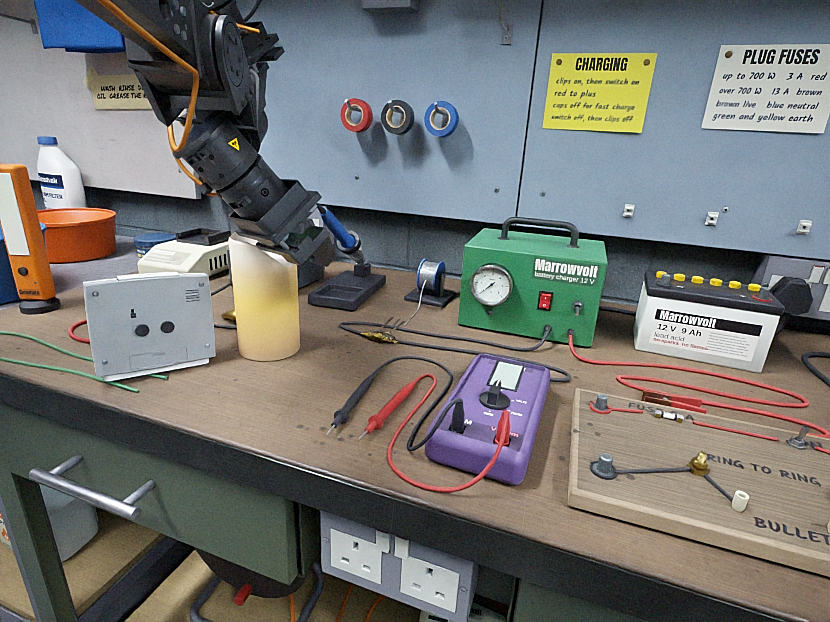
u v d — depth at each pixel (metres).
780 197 0.693
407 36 0.804
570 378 0.558
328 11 0.837
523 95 0.770
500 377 0.502
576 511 0.367
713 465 0.399
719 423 0.460
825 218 0.682
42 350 0.572
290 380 0.533
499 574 0.442
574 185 0.785
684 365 0.616
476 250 0.655
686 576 0.317
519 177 0.812
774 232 0.709
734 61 0.662
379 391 0.520
